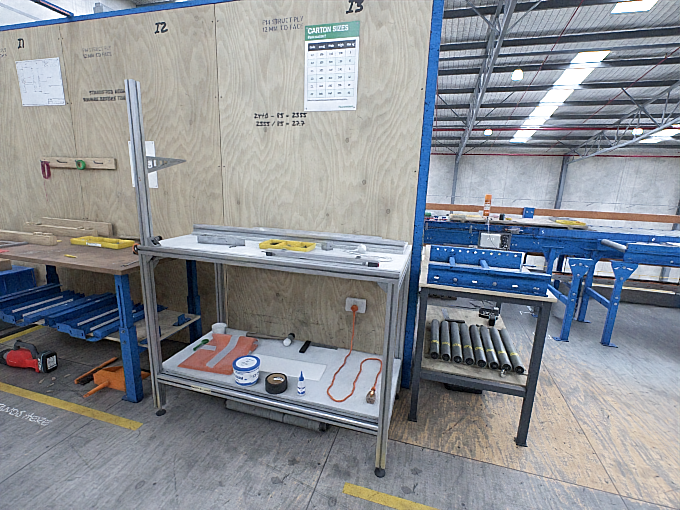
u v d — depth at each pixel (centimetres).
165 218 226.6
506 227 320.1
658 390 208.1
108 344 241.1
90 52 216.5
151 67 206.0
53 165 243.3
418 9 158.9
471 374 165.2
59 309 203.5
